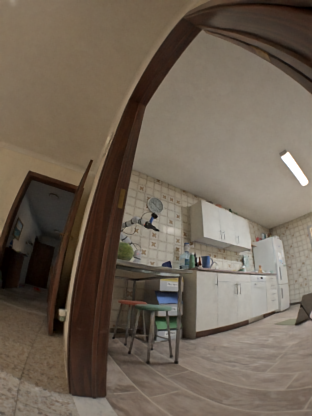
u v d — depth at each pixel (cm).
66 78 139.9
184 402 41.8
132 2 66.7
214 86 149.0
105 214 80.0
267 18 6.4
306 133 171.9
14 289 298.2
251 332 161.7
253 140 206.7
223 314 190.7
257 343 115.7
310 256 335.2
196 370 79.1
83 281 62.7
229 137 209.2
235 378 59.1
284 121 167.5
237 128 194.1
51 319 114.4
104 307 62.5
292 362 52.7
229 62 120.7
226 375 65.7
